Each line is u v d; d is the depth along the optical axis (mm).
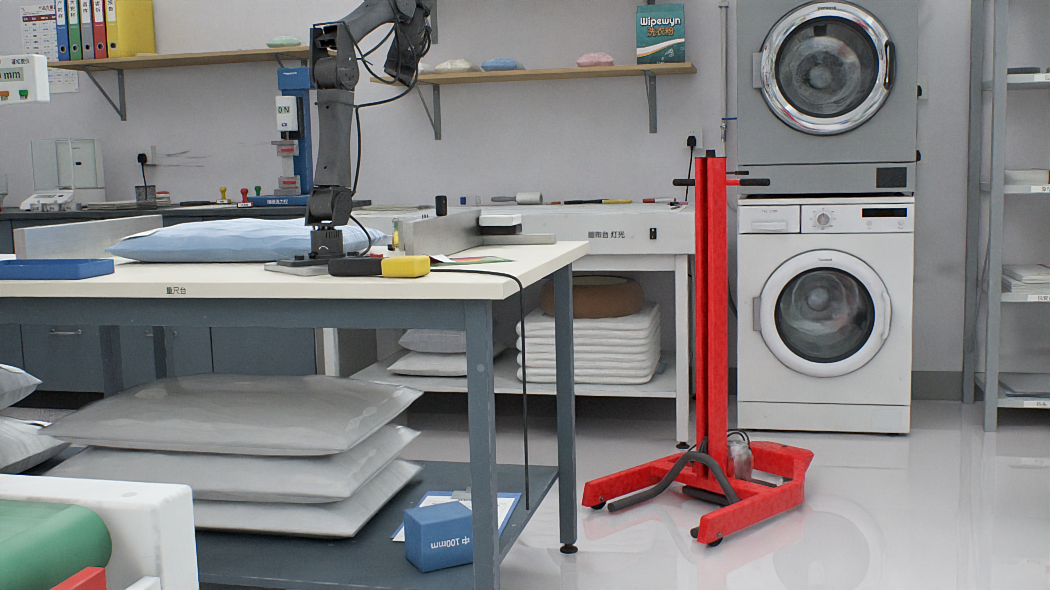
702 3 4239
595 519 2942
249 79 4737
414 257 1888
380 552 2136
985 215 4095
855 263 3605
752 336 3762
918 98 4056
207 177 4848
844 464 3391
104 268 2103
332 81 2072
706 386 3024
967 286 4088
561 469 2668
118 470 2271
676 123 4325
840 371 3663
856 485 3173
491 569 1904
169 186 4899
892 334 3649
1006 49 3546
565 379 2635
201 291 1934
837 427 3736
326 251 2071
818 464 3400
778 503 2880
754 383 3782
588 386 3738
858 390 3700
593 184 4438
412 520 2046
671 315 4433
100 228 2522
